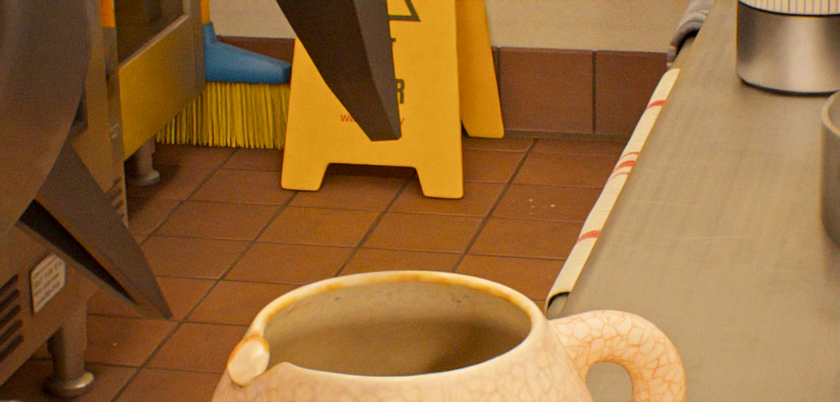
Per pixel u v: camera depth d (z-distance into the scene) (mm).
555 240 3436
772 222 835
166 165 3821
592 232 1094
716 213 845
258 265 3375
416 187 3681
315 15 508
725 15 1104
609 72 3842
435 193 3621
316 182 3664
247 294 3267
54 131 253
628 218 843
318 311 532
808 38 968
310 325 534
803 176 881
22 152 250
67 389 2946
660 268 795
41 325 2695
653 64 3820
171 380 2992
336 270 3346
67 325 2922
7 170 250
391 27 3614
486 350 543
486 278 3300
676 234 826
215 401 504
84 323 2942
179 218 3571
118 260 465
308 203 3621
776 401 690
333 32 505
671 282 783
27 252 2525
